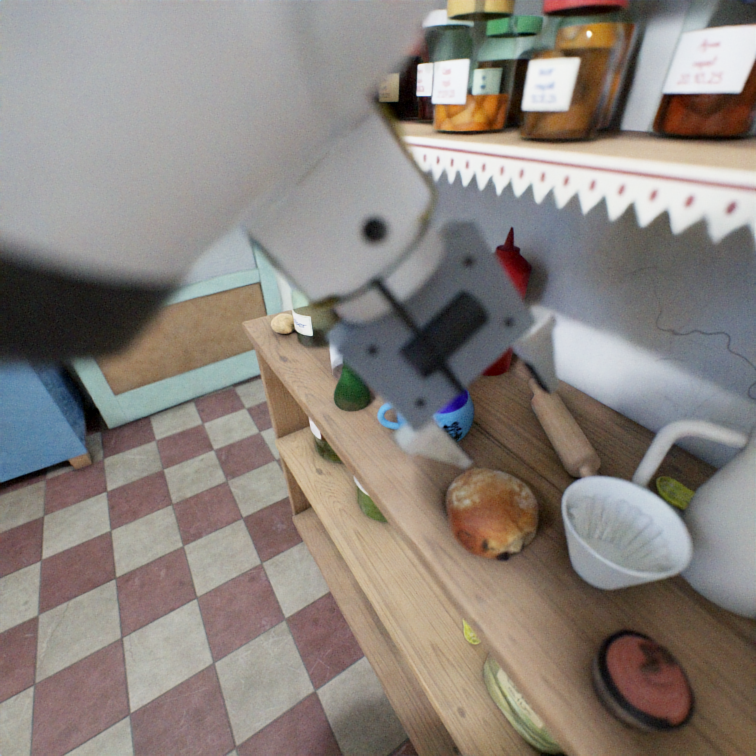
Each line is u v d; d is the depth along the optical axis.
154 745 0.907
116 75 0.067
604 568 0.345
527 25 0.466
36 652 1.064
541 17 0.470
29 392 1.350
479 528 0.400
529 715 0.507
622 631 0.328
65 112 0.065
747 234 0.418
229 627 1.108
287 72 0.083
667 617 0.369
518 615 0.372
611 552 0.411
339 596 1.054
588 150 0.309
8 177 0.066
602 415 0.601
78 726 0.937
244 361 2.000
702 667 0.337
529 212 0.628
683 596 0.384
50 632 1.103
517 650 0.349
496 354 0.251
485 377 0.686
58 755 0.896
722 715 0.311
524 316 0.246
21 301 0.076
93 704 0.970
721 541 0.351
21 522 1.392
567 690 0.325
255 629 1.103
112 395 1.696
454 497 0.432
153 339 1.696
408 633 0.670
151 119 0.073
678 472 0.510
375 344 0.226
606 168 0.285
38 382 1.350
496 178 0.366
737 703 0.317
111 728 0.933
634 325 0.549
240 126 0.084
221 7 0.069
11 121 0.063
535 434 0.570
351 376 0.591
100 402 1.681
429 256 0.200
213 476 1.549
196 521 1.386
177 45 0.069
